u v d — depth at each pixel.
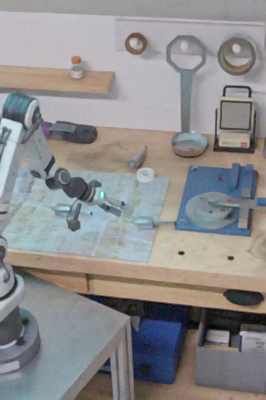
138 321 2.290
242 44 2.049
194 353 2.341
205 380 2.215
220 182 2.030
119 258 1.805
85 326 1.744
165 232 1.884
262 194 1.999
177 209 1.959
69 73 2.194
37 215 1.955
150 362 2.208
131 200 1.993
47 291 1.845
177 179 2.070
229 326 2.370
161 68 2.161
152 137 2.252
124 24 2.082
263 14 1.947
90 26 2.126
